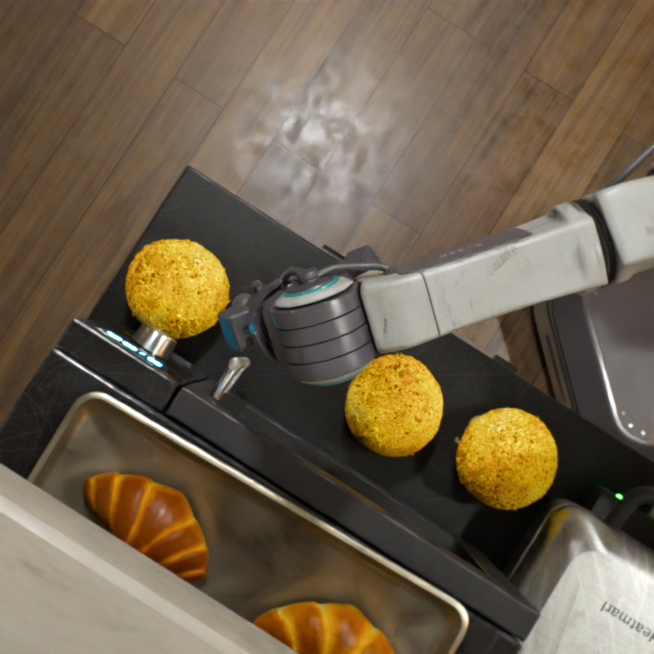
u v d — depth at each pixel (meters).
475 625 0.849
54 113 2.068
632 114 2.109
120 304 1.140
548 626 1.023
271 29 2.091
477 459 1.068
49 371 0.847
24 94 2.068
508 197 2.092
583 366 1.850
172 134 2.074
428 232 2.083
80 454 0.843
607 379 1.818
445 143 2.093
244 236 1.148
